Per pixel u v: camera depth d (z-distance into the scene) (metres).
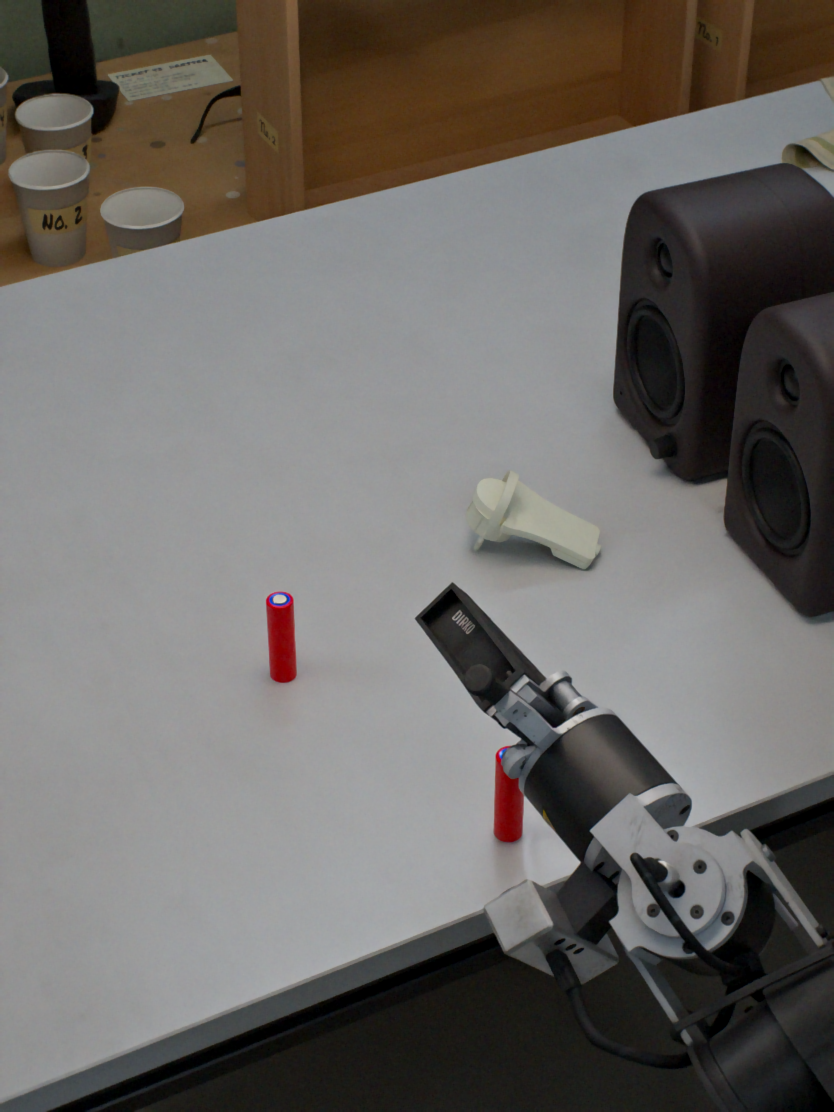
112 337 1.810
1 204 2.285
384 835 1.352
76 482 1.648
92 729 1.429
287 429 1.703
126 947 1.280
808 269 1.565
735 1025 0.911
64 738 1.423
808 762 1.403
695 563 1.568
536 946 0.940
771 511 1.537
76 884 1.320
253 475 1.654
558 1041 2.191
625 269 1.637
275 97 2.107
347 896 1.312
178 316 1.836
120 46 2.582
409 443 1.688
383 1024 2.208
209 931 1.290
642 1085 2.147
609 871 0.977
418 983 1.328
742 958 0.938
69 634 1.506
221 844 1.346
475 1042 2.190
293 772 1.397
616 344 1.685
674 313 1.579
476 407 1.727
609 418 1.714
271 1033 1.294
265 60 2.104
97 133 2.413
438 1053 2.179
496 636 1.005
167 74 2.528
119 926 1.293
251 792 1.382
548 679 0.994
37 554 1.578
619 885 0.941
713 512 1.616
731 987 0.944
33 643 1.499
